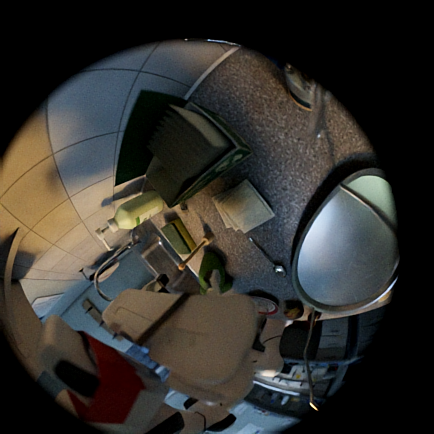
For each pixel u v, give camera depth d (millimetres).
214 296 97
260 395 523
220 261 300
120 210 228
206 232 269
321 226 98
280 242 165
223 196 179
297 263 152
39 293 162
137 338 69
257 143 100
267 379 726
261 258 211
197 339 68
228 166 126
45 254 137
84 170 111
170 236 317
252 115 73
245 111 73
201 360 50
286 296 213
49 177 60
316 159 59
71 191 119
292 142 69
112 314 123
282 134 70
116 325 96
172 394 794
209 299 96
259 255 211
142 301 130
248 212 159
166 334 81
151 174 170
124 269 1115
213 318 77
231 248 250
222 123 74
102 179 164
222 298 91
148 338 68
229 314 74
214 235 259
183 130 69
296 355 784
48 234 122
